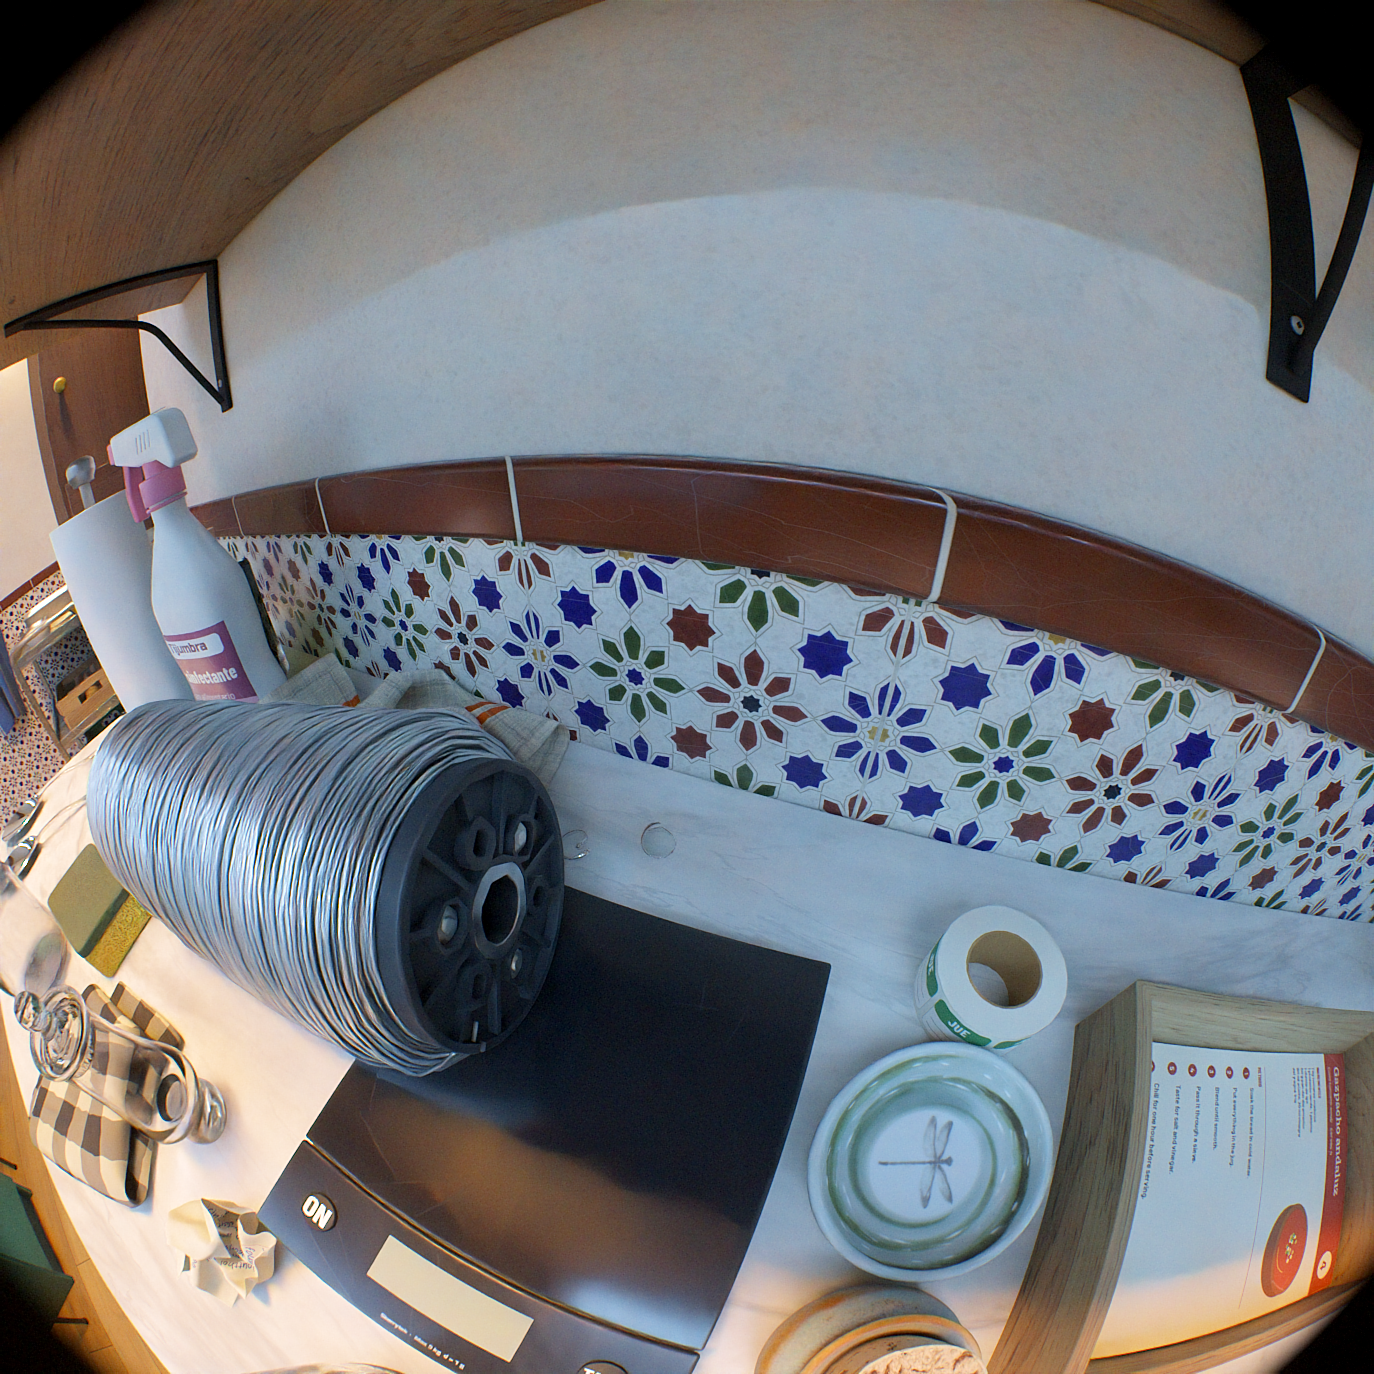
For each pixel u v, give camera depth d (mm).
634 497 211
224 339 254
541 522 237
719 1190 119
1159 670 159
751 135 109
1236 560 121
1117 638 156
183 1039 137
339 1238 83
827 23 60
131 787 122
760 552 204
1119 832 208
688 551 217
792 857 256
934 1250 91
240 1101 124
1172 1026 122
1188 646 141
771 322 159
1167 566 132
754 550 205
